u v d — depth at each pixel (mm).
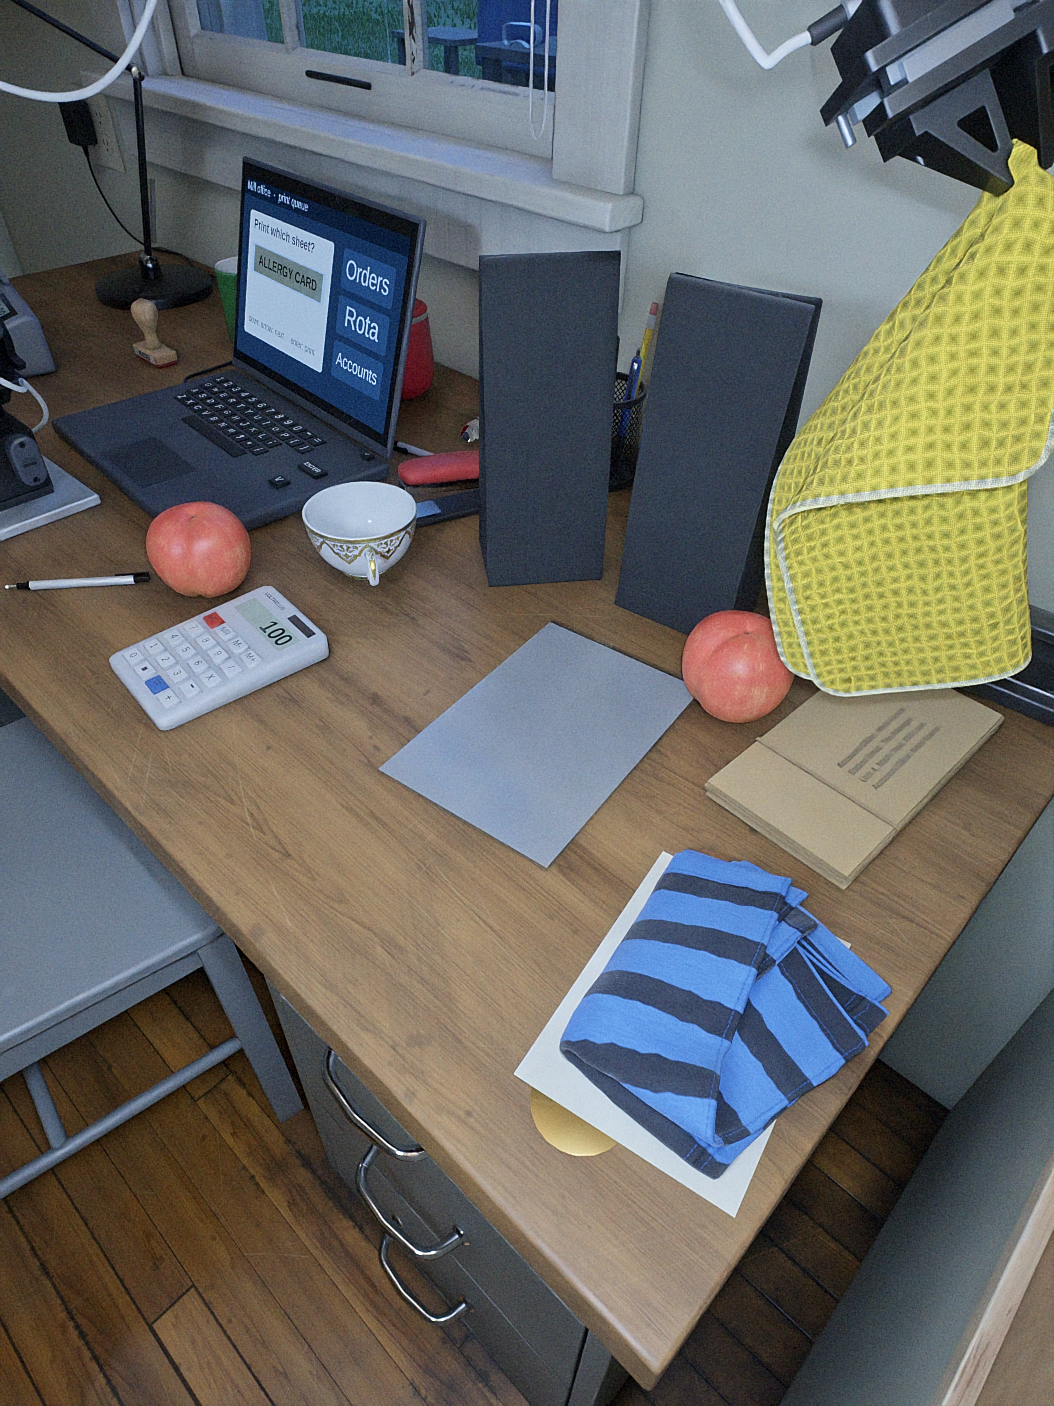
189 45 1292
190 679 668
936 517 453
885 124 343
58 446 970
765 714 646
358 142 1007
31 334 1074
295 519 869
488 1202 428
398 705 673
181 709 645
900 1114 1191
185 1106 1177
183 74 1336
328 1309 1012
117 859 916
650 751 643
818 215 748
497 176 896
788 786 603
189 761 625
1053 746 656
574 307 663
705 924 499
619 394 926
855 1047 459
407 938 523
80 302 1305
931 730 647
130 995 864
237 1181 1111
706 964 477
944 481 399
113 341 1197
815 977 491
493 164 931
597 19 778
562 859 569
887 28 326
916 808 593
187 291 1303
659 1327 383
